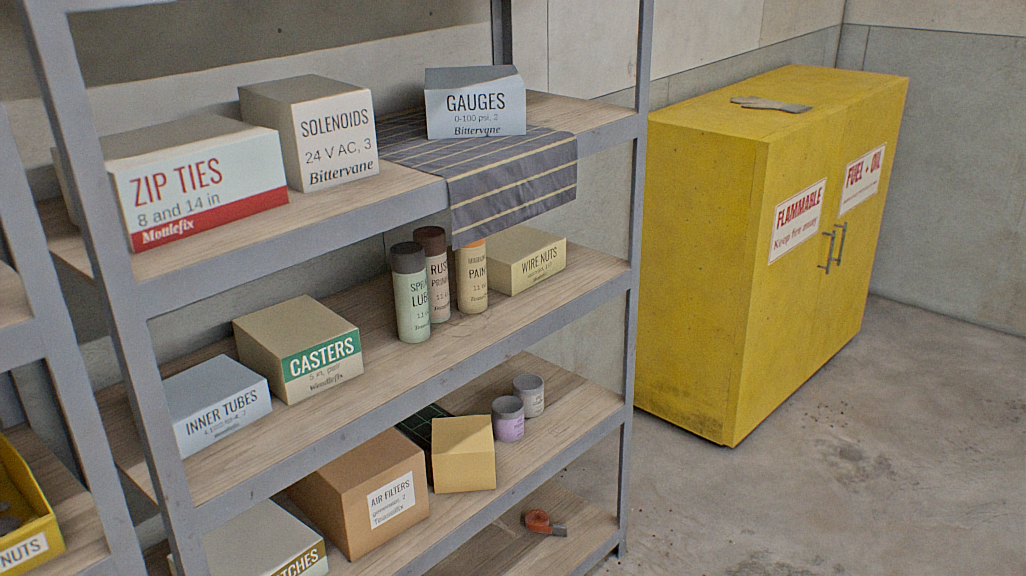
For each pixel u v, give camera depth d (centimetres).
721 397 270.5
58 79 90.7
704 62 277.2
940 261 357.1
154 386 110.2
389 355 159.7
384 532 167.2
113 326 105.0
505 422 195.5
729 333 259.2
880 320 360.8
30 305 95.4
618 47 239.1
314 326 150.6
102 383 151.9
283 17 157.4
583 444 201.4
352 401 145.5
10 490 125.2
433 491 182.6
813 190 261.3
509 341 166.4
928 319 360.6
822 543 239.8
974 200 339.1
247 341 150.6
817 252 280.6
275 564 151.9
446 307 170.9
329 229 124.2
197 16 145.1
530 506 239.6
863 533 243.2
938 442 281.7
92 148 95.4
